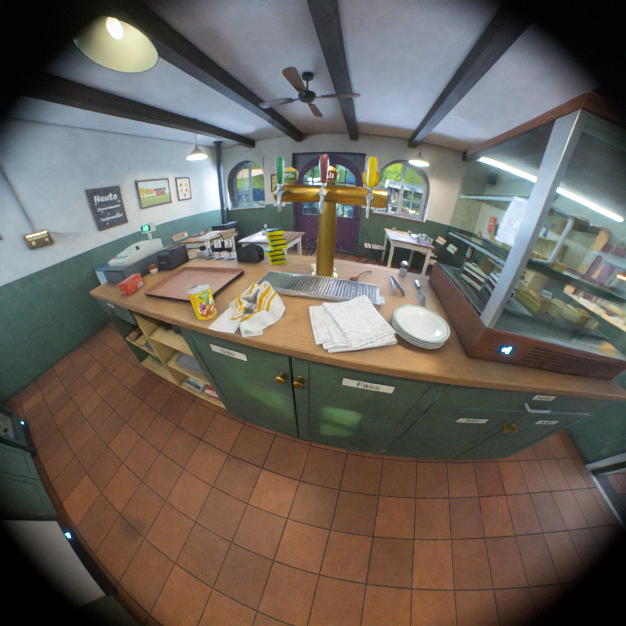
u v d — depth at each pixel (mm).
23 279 794
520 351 383
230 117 1737
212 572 410
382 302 689
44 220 859
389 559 491
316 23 422
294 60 799
